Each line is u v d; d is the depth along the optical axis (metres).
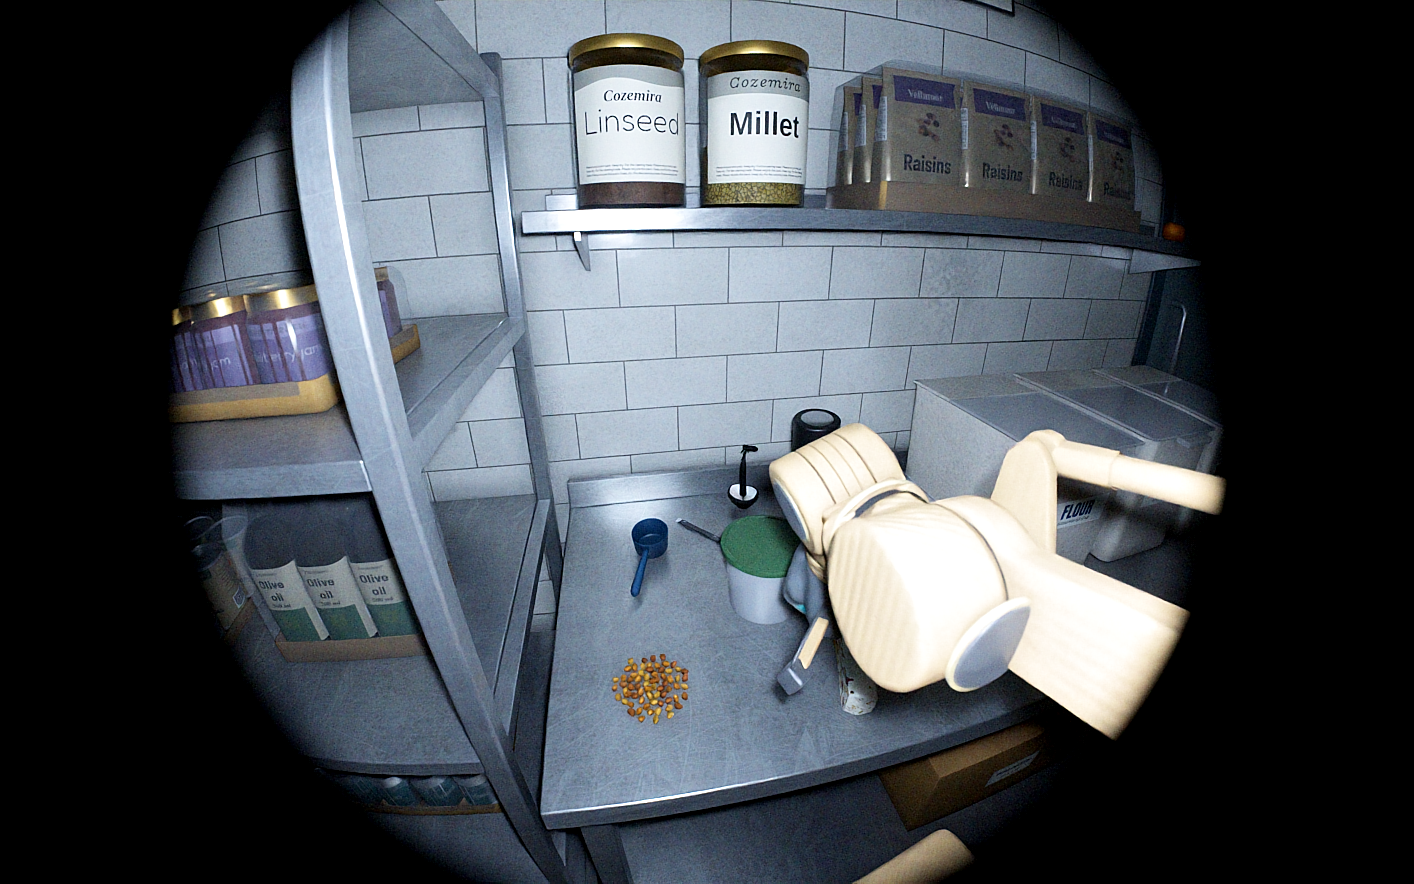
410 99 0.602
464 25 0.621
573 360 0.848
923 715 0.518
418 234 0.723
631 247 0.792
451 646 0.367
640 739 0.504
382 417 0.288
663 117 0.538
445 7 0.604
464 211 0.724
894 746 0.485
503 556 0.743
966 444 0.757
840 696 0.548
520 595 0.664
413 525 0.320
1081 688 0.157
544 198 0.739
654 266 0.811
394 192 0.692
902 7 0.709
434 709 0.486
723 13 0.677
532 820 0.492
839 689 0.560
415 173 0.688
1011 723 0.522
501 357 0.605
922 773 0.862
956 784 0.845
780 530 0.695
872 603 0.213
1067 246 0.936
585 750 0.490
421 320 0.753
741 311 0.869
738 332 0.883
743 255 0.830
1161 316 1.066
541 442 0.855
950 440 0.797
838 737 0.501
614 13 0.653
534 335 0.819
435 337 0.633
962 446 0.768
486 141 0.691
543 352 0.833
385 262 0.729
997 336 0.989
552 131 0.704
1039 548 0.197
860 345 0.938
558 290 0.798
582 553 0.811
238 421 0.361
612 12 0.652
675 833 0.934
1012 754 0.859
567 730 0.512
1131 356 1.089
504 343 0.626
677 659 0.609
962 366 1.001
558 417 0.884
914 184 0.609
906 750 0.489
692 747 0.495
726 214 0.563
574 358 0.847
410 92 0.568
